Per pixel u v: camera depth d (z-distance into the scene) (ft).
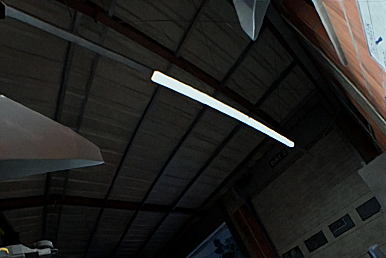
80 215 19.632
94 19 7.614
